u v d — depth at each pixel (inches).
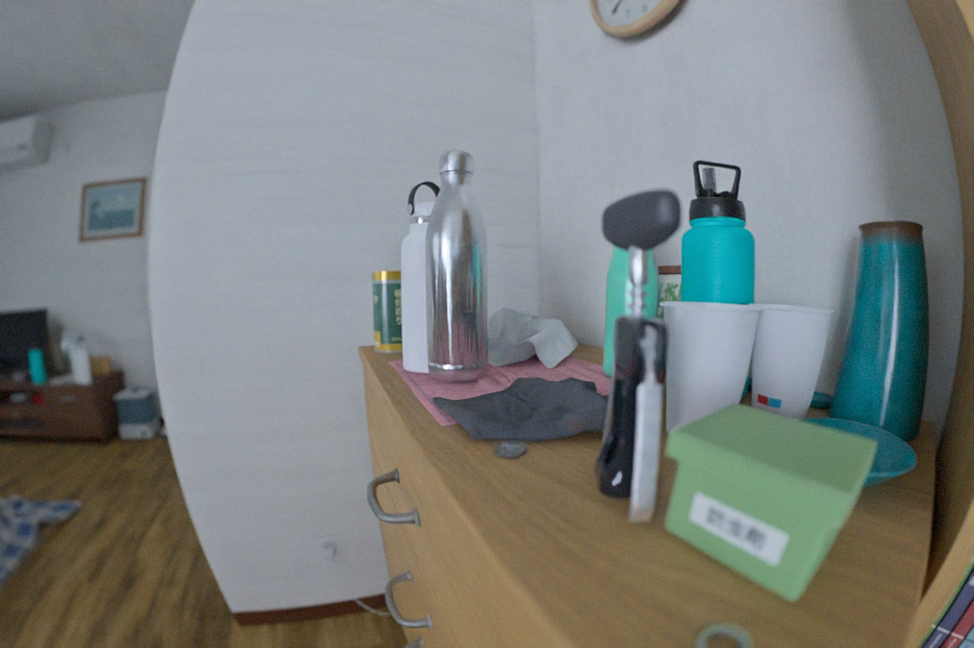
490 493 8.20
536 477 8.95
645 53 21.26
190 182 22.09
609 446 8.75
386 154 29.10
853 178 11.02
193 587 28.48
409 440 11.81
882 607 2.57
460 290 16.87
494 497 8.02
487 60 31.94
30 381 44.76
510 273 35.60
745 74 14.96
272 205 25.52
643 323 7.00
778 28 12.12
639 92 22.62
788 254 14.90
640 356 6.85
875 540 4.04
